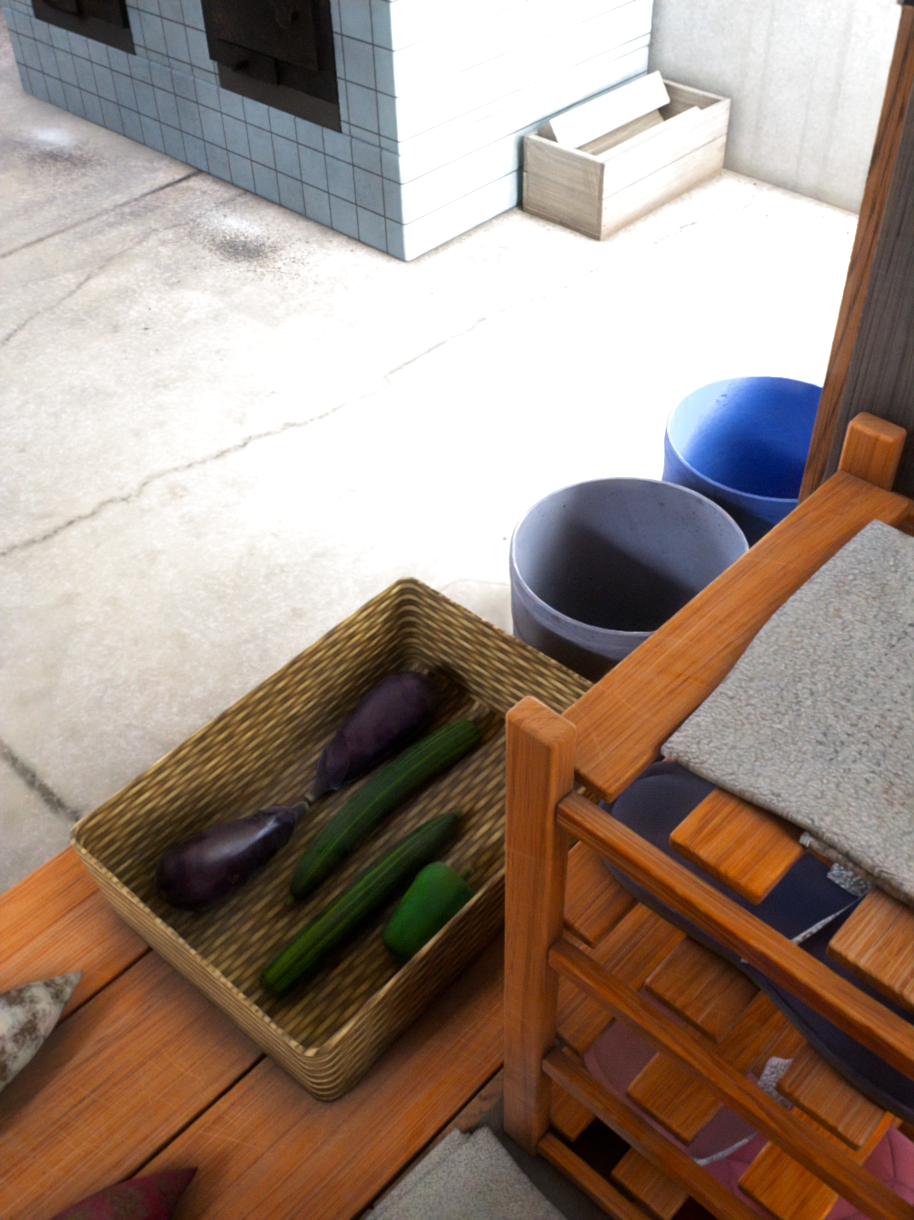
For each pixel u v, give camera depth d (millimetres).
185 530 1647
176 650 1483
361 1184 771
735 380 1246
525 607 1034
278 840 936
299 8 1983
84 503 1695
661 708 536
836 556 597
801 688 534
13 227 2316
